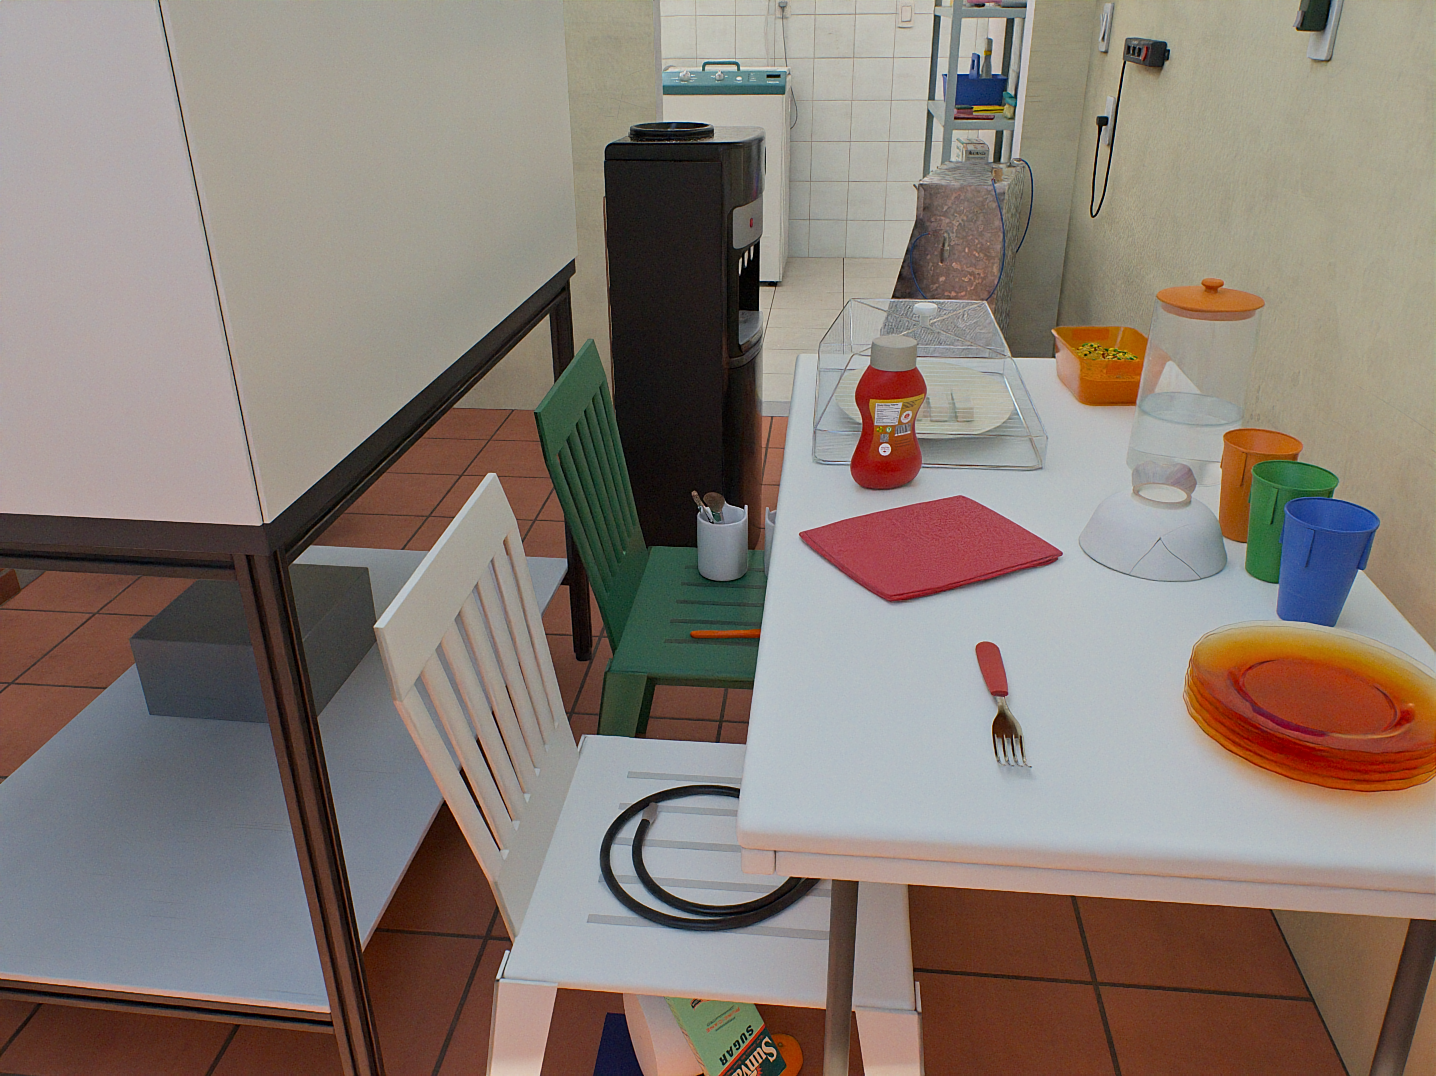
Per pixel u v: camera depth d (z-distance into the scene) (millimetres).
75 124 886
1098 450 1488
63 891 1491
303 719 1145
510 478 3360
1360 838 802
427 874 1841
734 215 2441
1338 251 1606
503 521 1282
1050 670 1005
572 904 1182
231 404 974
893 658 1026
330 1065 1513
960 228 3040
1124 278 2776
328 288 1119
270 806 1643
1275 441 1232
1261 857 790
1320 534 1014
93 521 1053
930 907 1763
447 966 1665
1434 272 1348
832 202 6018
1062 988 1617
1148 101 2621
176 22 855
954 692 975
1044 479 1401
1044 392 1706
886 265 5955
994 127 3982
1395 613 1091
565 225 1994
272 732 1148
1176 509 1168
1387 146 1475
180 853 1555
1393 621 1077
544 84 1824
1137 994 1606
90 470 1022
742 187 2424
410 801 1650
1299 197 1748
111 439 1005
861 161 5913
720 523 1785
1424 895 792
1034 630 1069
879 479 1358
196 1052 1534
